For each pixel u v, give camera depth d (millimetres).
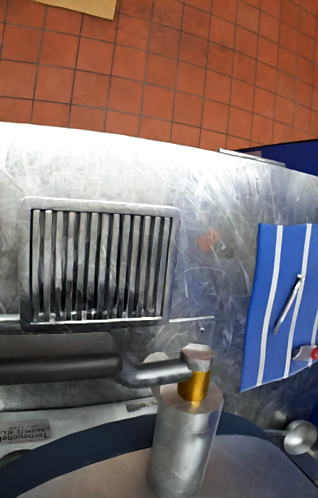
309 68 1440
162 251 332
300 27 1363
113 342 102
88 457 145
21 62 947
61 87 1025
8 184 276
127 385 104
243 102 1328
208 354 116
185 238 364
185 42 1158
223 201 374
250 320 436
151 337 370
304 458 565
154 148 325
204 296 394
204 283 389
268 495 128
